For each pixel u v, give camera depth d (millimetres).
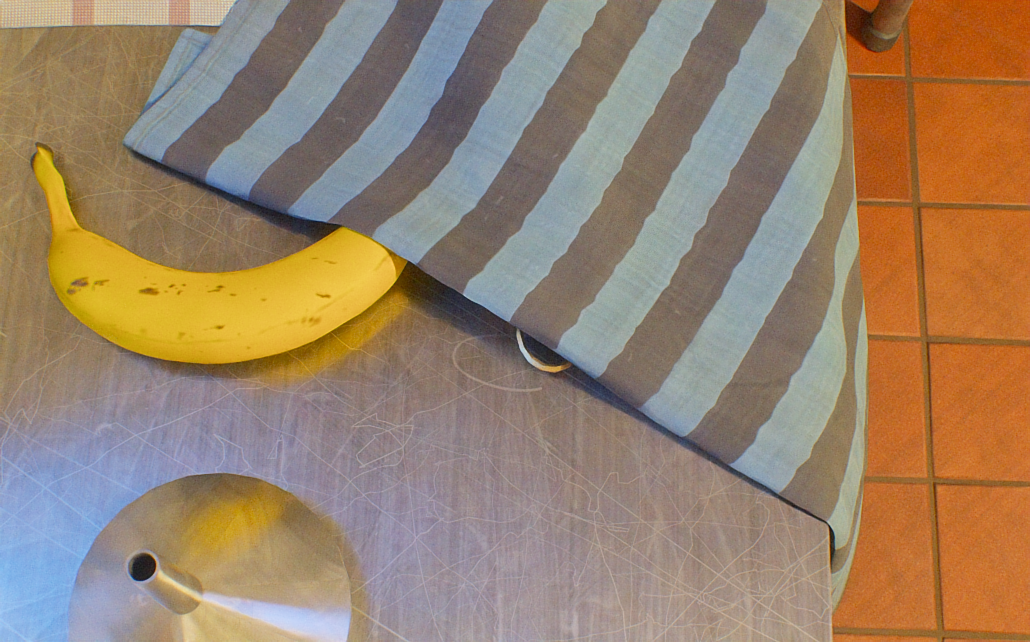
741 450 577
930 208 1597
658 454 586
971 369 1538
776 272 607
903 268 1575
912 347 1547
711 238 614
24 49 643
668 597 567
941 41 1663
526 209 600
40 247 613
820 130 632
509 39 625
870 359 1542
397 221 587
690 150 626
